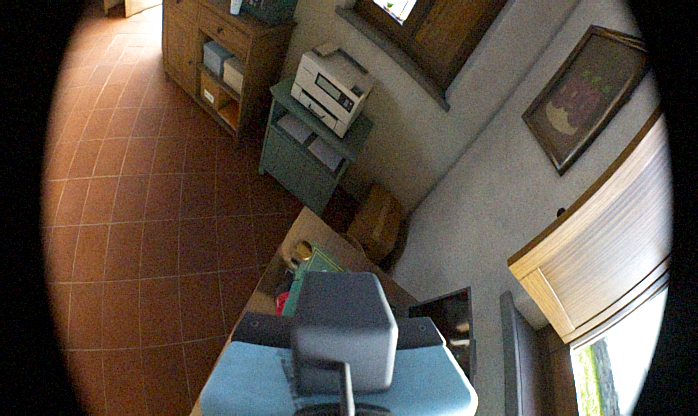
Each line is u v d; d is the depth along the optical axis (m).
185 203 1.126
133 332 0.663
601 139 0.406
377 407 0.052
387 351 0.057
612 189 0.201
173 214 1.051
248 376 0.058
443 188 1.463
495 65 1.041
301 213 0.639
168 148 1.191
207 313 0.949
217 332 0.936
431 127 1.402
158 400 0.608
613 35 0.360
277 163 1.429
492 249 0.767
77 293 0.501
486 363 0.543
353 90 1.071
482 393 0.497
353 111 1.093
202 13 0.970
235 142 1.458
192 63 1.195
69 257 0.516
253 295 0.459
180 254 0.988
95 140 0.822
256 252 1.268
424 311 0.582
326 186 1.385
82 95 0.801
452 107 1.280
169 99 1.346
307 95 1.126
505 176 0.871
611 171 0.196
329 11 1.210
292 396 0.055
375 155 1.668
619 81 0.342
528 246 0.334
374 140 1.605
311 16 1.257
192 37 1.081
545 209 0.579
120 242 0.777
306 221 0.636
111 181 0.842
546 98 0.738
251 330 0.080
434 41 1.224
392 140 1.555
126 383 0.536
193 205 1.154
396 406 0.055
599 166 0.398
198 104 1.498
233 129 1.440
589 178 0.429
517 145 0.863
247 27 0.945
